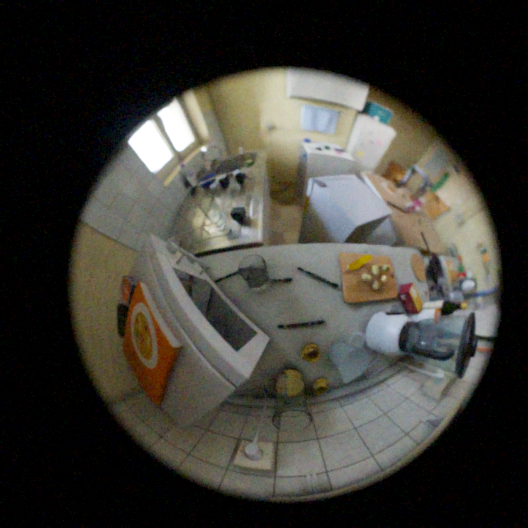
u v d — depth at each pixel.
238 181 0.512
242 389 0.338
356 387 0.304
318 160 0.794
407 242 0.662
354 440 0.096
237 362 0.145
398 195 0.807
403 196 0.796
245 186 0.535
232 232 0.468
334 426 0.166
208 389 0.119
